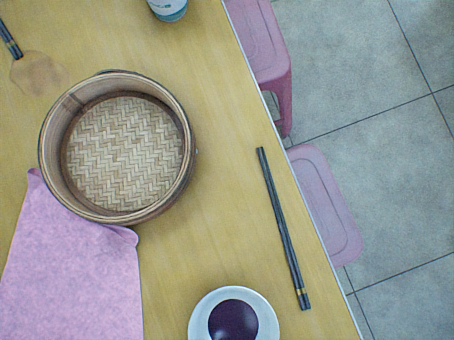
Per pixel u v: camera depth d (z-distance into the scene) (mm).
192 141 537
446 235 1290
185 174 529
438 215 1299
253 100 613
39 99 616
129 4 636
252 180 596
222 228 586
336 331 565
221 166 599
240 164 599
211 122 609
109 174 583
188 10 634
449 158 1324
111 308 569
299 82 1365
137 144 588
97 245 573
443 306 1260
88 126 592
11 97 617
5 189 597
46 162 536
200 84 617
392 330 1252
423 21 1391
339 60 1375
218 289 518
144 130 591
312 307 570
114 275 574
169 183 578
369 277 1274
